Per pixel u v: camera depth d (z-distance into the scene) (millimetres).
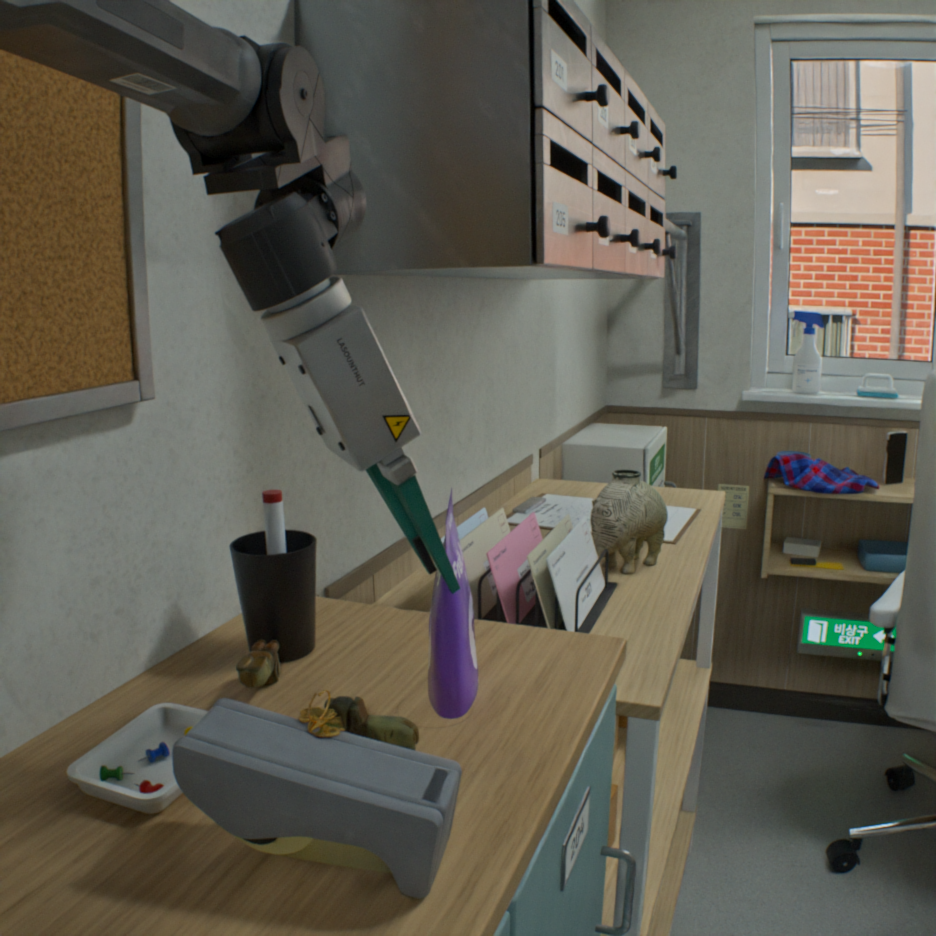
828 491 1991
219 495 754
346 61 779
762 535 2333
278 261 444
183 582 711
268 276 448
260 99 396
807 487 2013
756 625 2398
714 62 2081
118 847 435
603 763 691
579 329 2046
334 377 471
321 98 440
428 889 399
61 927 365
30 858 416
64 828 448
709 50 2078
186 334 692
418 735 549
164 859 427
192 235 685
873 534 2214
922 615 1429
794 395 2172
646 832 825
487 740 561
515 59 721
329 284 479
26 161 494
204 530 736
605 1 2142
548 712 599
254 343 788
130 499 642
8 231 488
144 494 657
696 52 2091
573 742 556
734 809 1972
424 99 761
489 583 1038
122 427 628
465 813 478
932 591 1398
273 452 834
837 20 1982
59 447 567
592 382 2226
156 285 650
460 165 764
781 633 2375
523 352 1615
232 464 770
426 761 434
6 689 527
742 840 1846
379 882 416
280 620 671
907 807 1905
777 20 2032
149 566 668
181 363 689
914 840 1772
